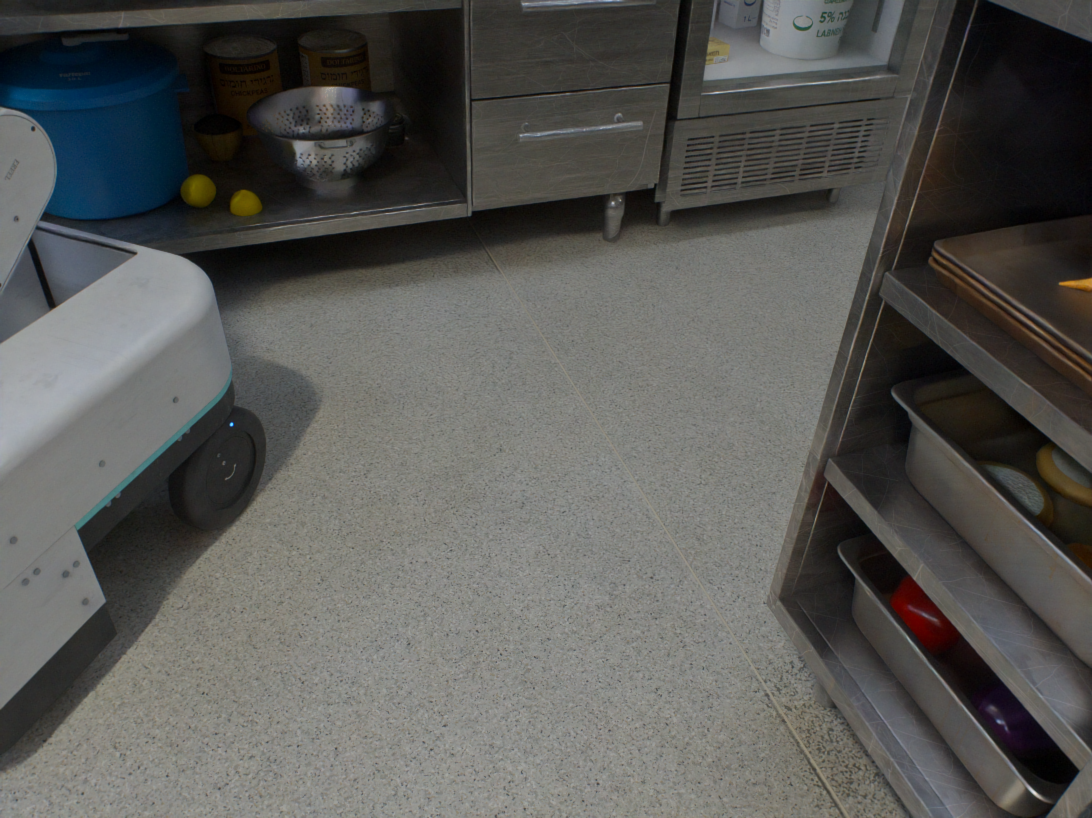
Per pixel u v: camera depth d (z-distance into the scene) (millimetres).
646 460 1541
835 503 1011
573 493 1472
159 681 1170
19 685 1026
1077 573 725
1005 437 974
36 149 1066
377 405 1624
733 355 1793
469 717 1149
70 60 1627
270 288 1909
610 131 1812
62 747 1094
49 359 1061
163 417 1147
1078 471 915
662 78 1842
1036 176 813
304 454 1516
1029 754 898
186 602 1269
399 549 1362
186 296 1177
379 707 1155
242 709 1144
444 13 1748
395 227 2139
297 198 1838
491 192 1859
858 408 923
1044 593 772
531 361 1748
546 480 1492
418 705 1160
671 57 1821
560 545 1383
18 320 1346
